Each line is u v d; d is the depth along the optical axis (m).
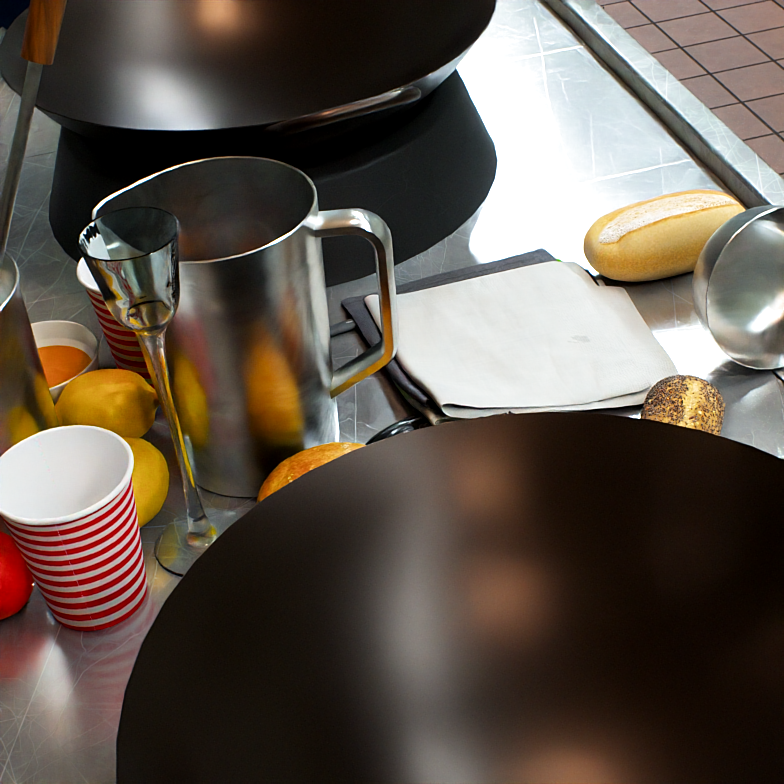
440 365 0.919
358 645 0.656
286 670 0.632
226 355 0.777
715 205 0.988
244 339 0.772
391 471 0.679
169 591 0.796
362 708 0.641
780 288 0.930
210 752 0.581
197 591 0.614
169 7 1.230
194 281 0.744
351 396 0.926
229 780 0.580
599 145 1.170
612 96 1.239
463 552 0.683
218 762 0.581
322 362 0.826
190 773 0.565
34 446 0.767
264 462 0.834
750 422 0.867
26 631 0.781
